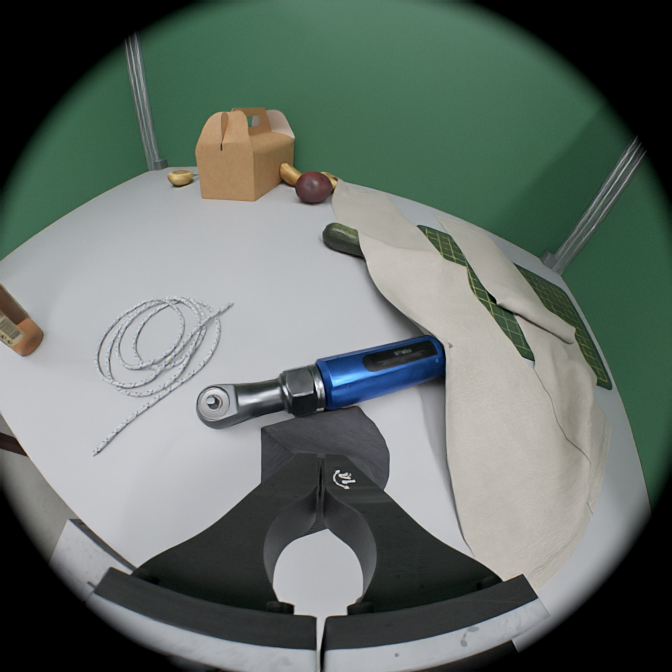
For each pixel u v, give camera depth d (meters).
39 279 0.235
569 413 0.205
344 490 0.069
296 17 0.250
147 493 0.127
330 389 0.167
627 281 0.269
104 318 0.214
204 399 0.157
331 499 0.067
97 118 0.334
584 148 0.271
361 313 0.270
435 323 0.270
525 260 0.481
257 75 0.373
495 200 0.471
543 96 0.241
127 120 0.423
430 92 0.334
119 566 0.217
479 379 0.233
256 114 0.383
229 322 0.238
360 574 0.119
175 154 0.588
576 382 0.219
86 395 0.158
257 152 0.360
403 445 0.185
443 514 0.149
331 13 0.236
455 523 0.144
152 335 0.213
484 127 0.351
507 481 0.165
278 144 0.427
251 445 0.169
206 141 0.330
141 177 0.565
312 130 0.479
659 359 0.185
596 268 0.360
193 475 0.146
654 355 0.196
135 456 0.141
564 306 0.380
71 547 0.200
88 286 0.241
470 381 0.230
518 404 0.218
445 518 0.147
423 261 0.299
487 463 0.176
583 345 0.310
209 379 0.197
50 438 0.122
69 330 0.194
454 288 0.312
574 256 0.437
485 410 0.210
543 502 0.150
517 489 0.160
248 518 0.052
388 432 0.191
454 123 0.371
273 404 0.165
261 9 0.235
